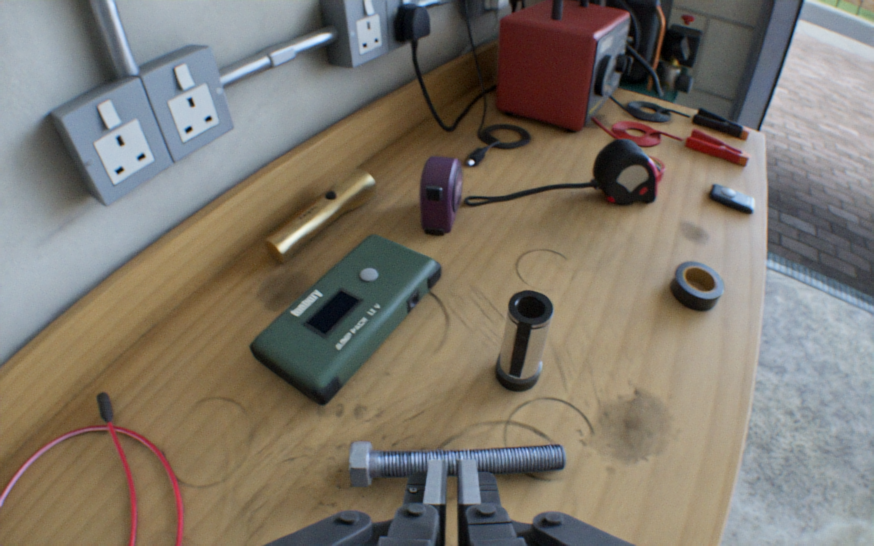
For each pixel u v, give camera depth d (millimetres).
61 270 326
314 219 472
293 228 458
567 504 280
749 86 967
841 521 836
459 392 350
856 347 1232
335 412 339
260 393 351
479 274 444
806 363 1212
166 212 406
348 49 480
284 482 297
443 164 461
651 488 282
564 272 442
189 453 310
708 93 1134
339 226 506
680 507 269
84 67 280
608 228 490
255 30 406
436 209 470
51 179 292
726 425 311
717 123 669
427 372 364
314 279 446
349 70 548
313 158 517
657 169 495
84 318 332
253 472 302
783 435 1048
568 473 296
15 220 275
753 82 954
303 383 327
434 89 676
